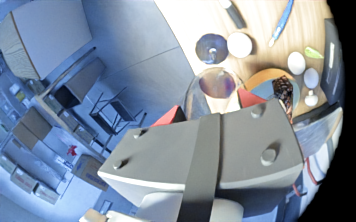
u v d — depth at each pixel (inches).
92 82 57.58
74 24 47.81
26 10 27.72
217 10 8.47
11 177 53.74
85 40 55.28
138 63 59.93
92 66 59.83
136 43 53.95
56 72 87.99
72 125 109.29
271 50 8.19
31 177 67.67
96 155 47.83
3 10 33.71
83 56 55.35
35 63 35.25
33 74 37.17
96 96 87.37
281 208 25.32
